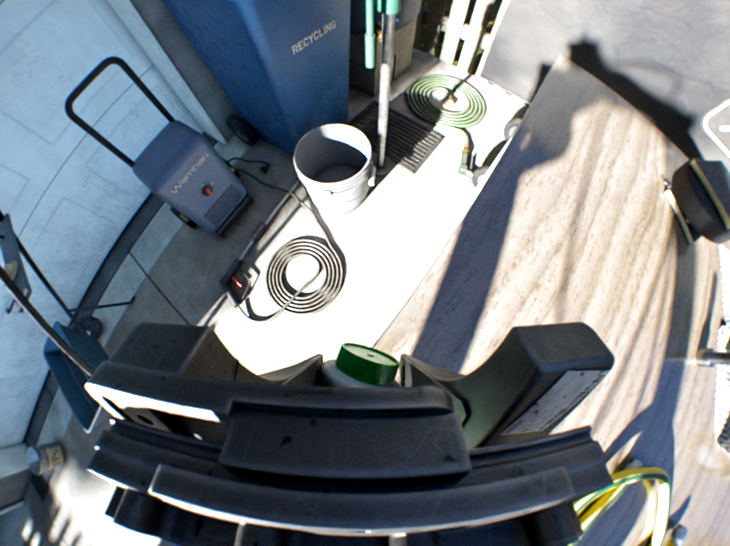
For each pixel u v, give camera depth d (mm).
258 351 1057
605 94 312
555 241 261
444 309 253
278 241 1147
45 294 896
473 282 257
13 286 316
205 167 823
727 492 158
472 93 1272
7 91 385
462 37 1089
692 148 292
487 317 249
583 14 273
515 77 505
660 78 258
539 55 412
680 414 202
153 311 1114
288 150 1148
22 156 541
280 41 572
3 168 496
